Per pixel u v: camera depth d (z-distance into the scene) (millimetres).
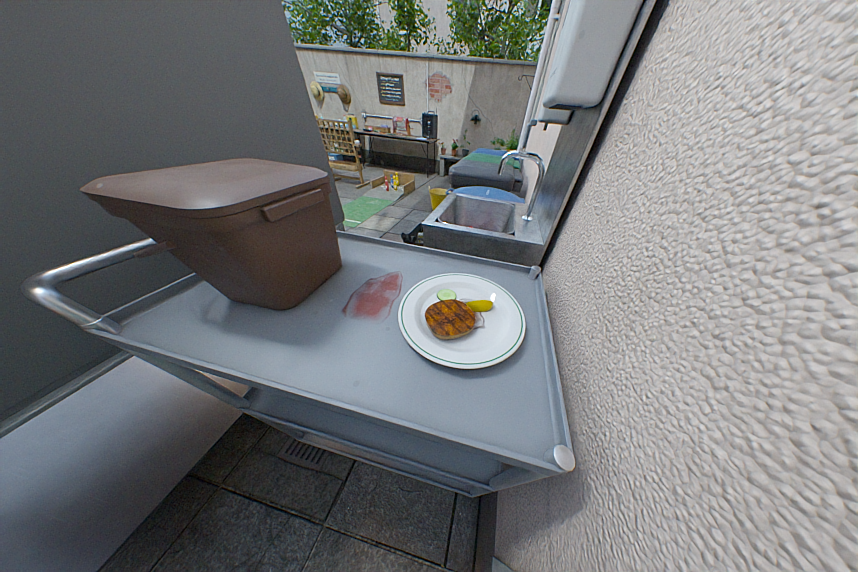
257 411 561
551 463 237
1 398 341
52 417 728
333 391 291
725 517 133
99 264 336
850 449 97
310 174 358
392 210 3107
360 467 867
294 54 669
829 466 102
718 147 189
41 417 726
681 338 185
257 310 389
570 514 281
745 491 127
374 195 3513
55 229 356
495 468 513
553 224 554
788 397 119
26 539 535
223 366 304
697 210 196
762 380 130
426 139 4368
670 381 187
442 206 772
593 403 283
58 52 330
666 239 223
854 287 105
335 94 4736
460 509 798
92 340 413
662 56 297
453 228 629
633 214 286
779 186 142
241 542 696
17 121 313
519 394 310
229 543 693
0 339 331
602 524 226
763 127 158
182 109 466
